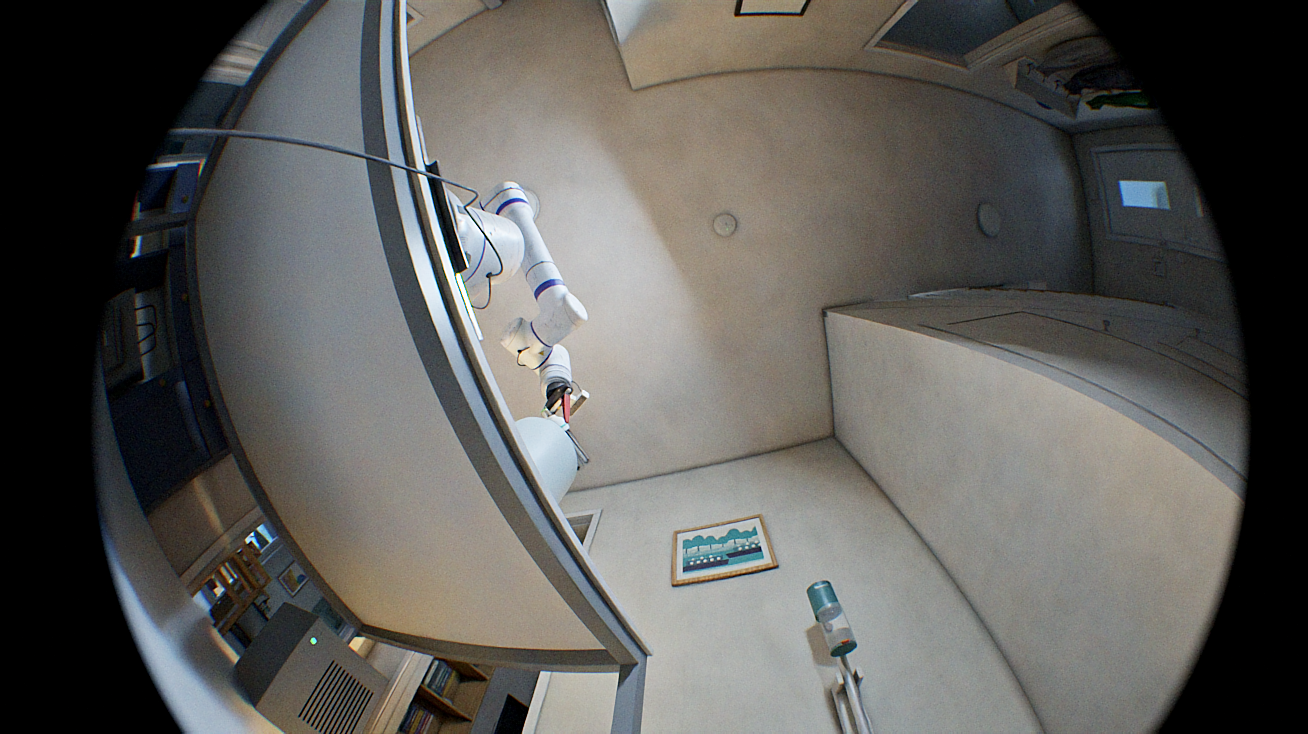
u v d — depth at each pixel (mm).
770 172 1576
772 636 1045
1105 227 964
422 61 1089
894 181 1506
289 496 538
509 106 1386
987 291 1538
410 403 406
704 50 1061
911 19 818
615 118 1462
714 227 1722
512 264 594
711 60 1162
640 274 1857
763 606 1186
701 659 1033
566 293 860
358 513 516
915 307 1429
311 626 282
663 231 1752
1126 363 321
